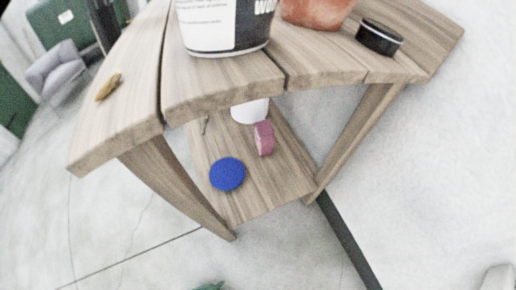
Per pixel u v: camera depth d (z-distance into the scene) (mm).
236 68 132
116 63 119
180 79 117
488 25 101
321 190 834
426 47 220
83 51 876
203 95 114
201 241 808
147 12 232
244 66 135
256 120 835
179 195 261
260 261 831
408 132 382
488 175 224
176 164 232
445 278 379
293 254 877
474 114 214
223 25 105
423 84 289
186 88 113
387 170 495
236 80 125
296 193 735
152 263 688
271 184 730
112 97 97
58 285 344
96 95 84
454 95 237
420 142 362
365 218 678
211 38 114
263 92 143
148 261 685
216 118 818
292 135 855
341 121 591
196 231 822
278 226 924
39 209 442
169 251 742
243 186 703
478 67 164
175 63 127
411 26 217
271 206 692
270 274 813
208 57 134
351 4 170
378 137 478
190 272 728
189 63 129
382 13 247
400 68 214
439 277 401
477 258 272
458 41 170
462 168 280
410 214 466
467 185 278
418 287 497
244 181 713
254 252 844
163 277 676
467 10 115
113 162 835
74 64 670
